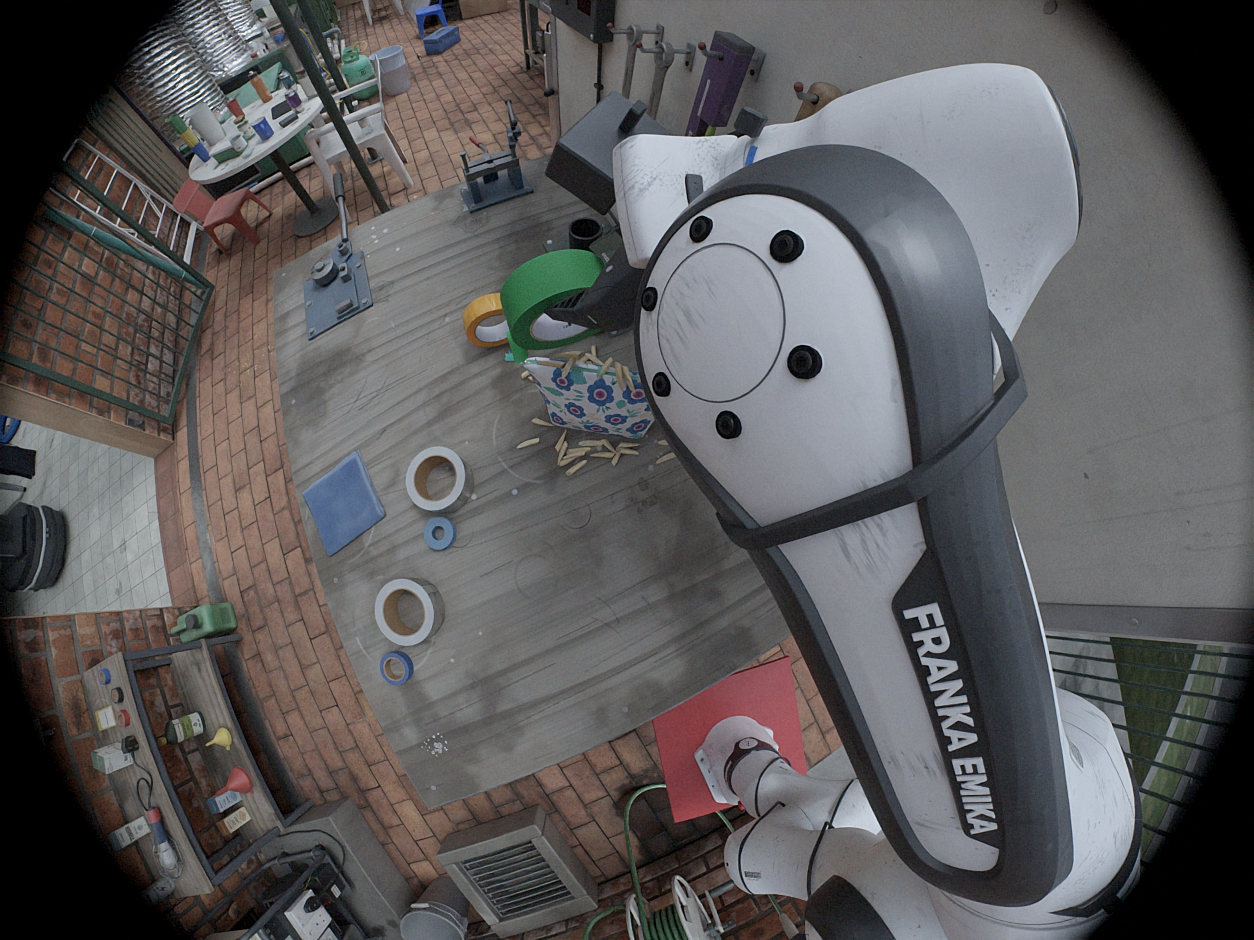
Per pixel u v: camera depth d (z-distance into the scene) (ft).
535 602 1.947
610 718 1.833
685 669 1.933
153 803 1.687
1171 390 0.363
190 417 4.623
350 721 3.967
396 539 1.940
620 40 1.295
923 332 0.166
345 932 2.355
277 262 5.520
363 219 5.898
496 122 6.893
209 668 3.159
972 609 0.176
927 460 0.179
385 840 3.545
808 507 0.242
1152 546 0.457
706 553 2.095
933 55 0.464
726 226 0.219
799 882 0.927
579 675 1.876
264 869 2.476
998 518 0.168
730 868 1.165
